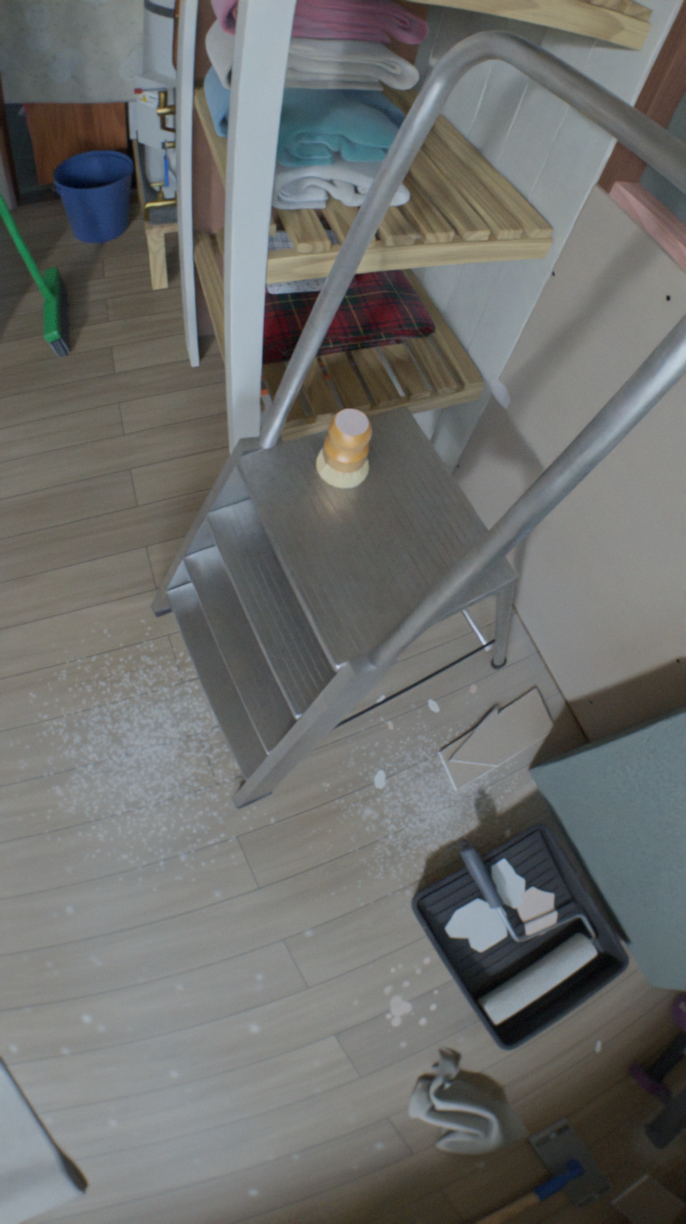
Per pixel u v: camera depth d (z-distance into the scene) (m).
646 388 0.334
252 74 0.477
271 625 0.703
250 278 0.679
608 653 0.979
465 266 1.125
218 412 1.349
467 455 1.279
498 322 1.069
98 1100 0.429
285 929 0.740
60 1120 0.377
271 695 0.763
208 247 1.169
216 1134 0.451
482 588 0.670
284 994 0.663
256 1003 0.640
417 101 0.445
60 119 1.566
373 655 0.574
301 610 0.727
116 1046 0.511
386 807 0.922
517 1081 0.622
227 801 0.853
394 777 0.960
